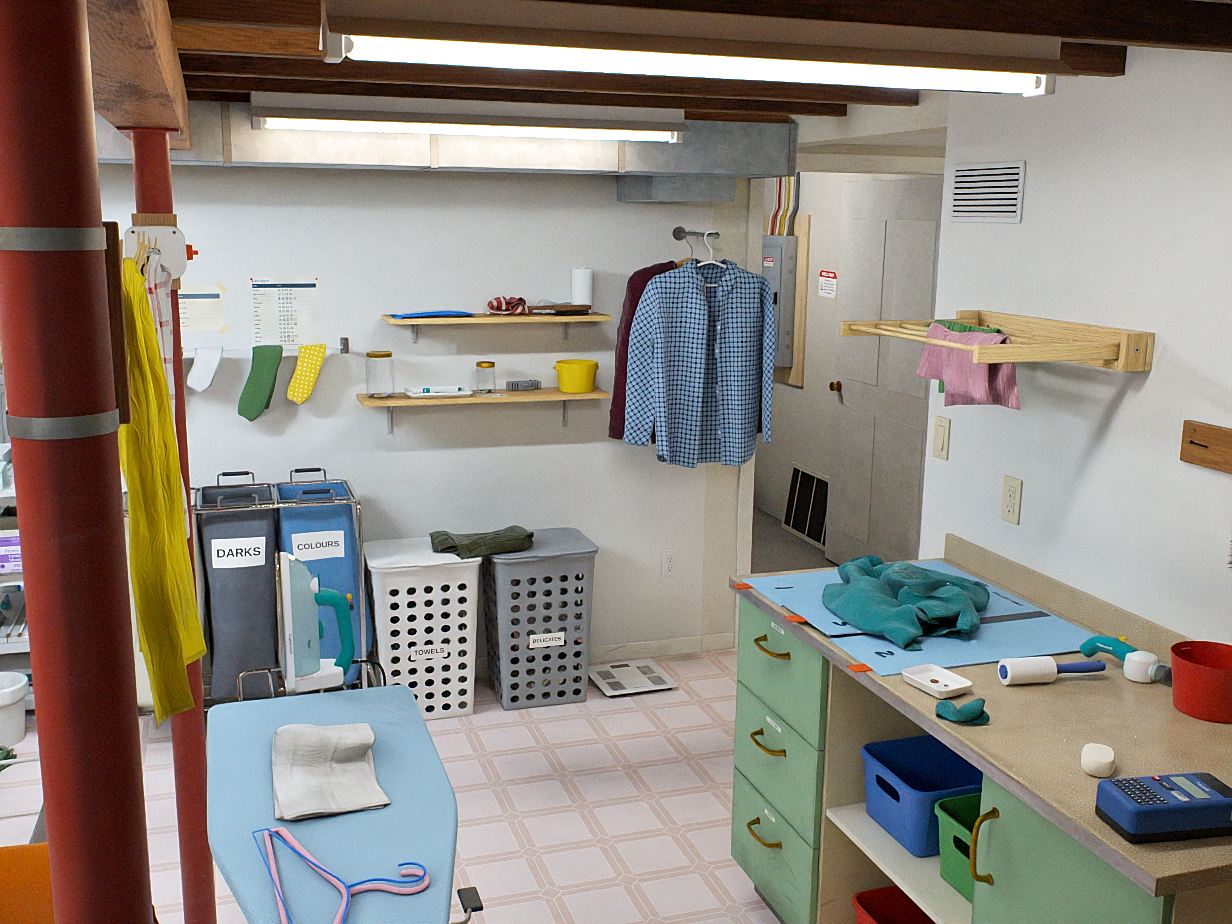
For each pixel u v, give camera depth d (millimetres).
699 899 3262
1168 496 2531
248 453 4376
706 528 5015
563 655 4513
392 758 2053
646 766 4045
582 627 4557
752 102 3614
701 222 4743
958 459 3248
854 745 2765
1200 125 2397
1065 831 1893
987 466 3126
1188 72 2419
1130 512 2640
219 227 4194
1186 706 2267
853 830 2676
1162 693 2377
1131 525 2639
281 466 4422
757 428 4814
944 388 2741
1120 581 2681
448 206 4425
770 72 1908
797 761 2852
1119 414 2656
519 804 3774
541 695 4505
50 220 856
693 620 5081
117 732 949
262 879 1677
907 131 3421
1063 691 2381
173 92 1849
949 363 2645
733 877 3373
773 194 7206
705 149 3937
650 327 4423
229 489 4269
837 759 2758
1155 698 2351
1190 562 2482
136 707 973
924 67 1922
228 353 4286
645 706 4538
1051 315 2855
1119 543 2677
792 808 2892
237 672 4101
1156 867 1737
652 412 4484
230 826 1820
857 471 6127
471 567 4293
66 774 938
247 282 4259
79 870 954
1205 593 2448
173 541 1816
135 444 1581
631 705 4546
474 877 3356
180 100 2352
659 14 1822
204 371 4179
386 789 1943
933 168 5002
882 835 2656
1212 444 2388
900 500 5751
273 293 4293
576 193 4564
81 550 907
